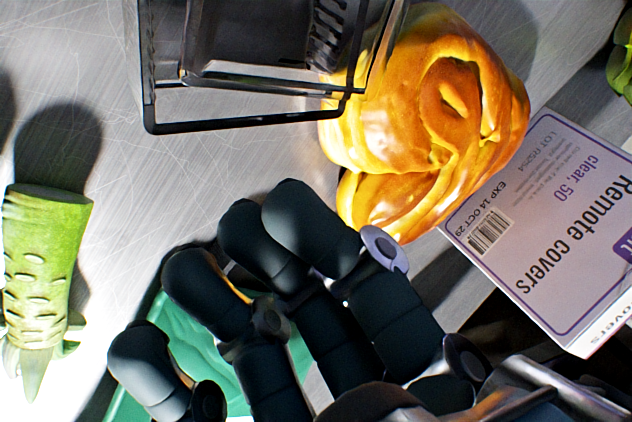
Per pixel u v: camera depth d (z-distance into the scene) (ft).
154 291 0.981
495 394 0.254
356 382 0.410
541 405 0.245
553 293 1.076
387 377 0.413
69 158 0.750
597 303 1.019
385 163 0.864
